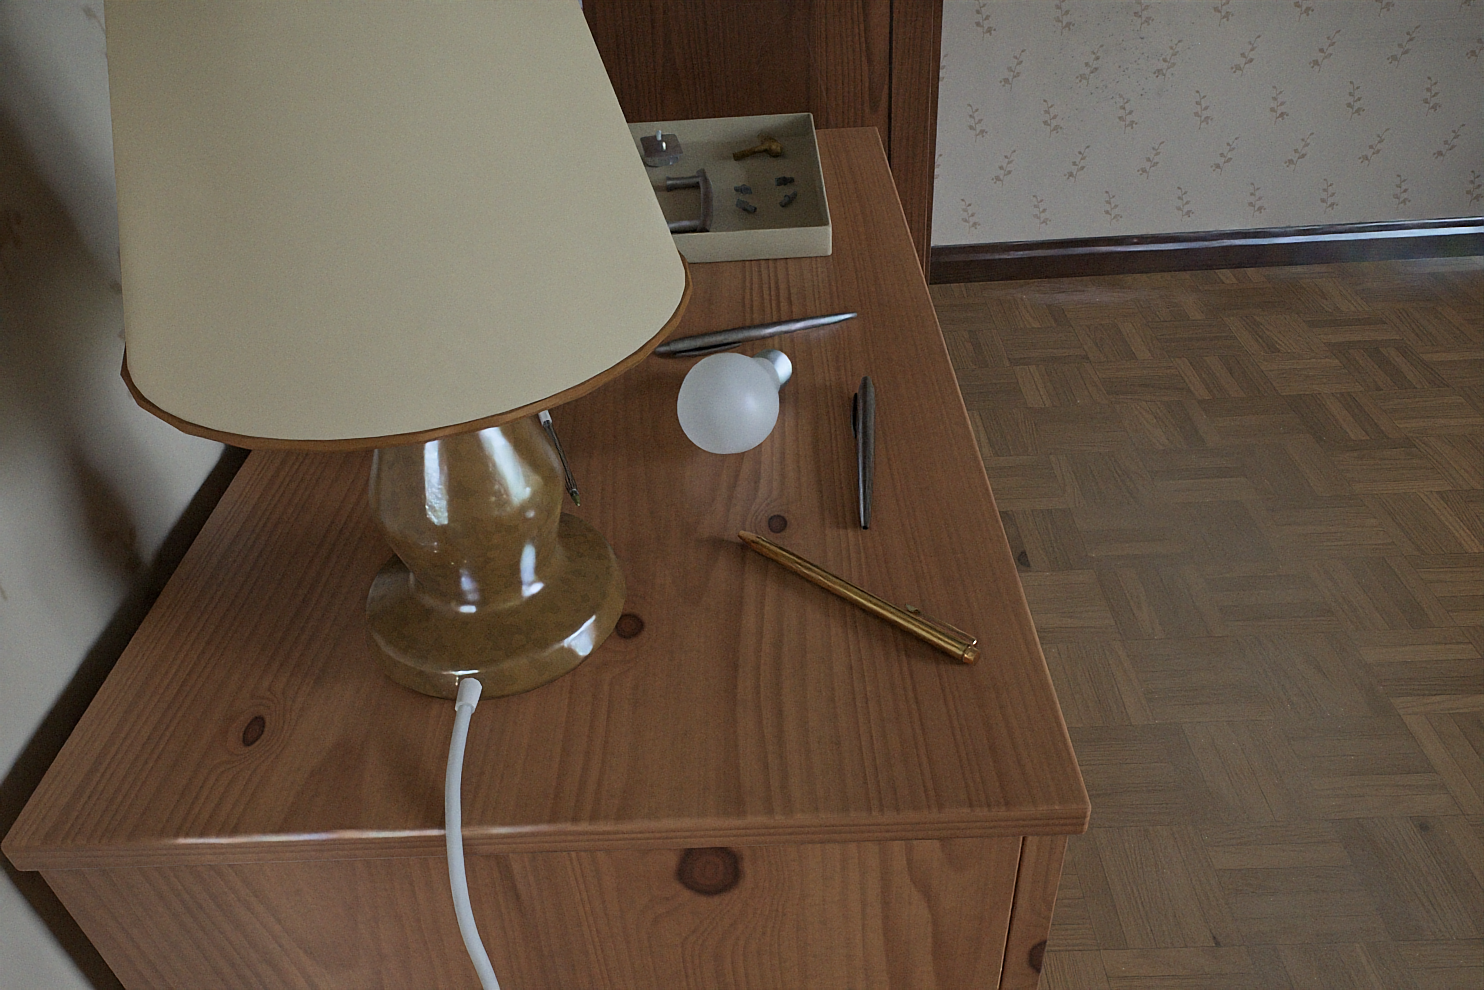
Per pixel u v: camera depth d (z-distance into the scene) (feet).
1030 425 6.730
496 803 1.408
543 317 1.138
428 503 1.431
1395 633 5.140
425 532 1.443
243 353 1.090
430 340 1.089
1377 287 7.901
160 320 1.129
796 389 2.190
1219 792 4.481
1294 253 8.200
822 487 1.918
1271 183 7.938
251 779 1.464
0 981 1.497
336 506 1.959
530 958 1.601
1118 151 7.799
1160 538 5.795
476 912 1.531
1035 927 1.568
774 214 2.896
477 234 1.080
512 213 1.096
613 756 1.459
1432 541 5.647
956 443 2.003
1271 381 6.971
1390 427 6.487
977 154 7.814
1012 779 1.390
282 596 1.766
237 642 1.684
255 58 0.987
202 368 1.115
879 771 1.413
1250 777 4.532
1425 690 4.851
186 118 1.022
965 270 8.287
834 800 1.380
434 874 1.477
